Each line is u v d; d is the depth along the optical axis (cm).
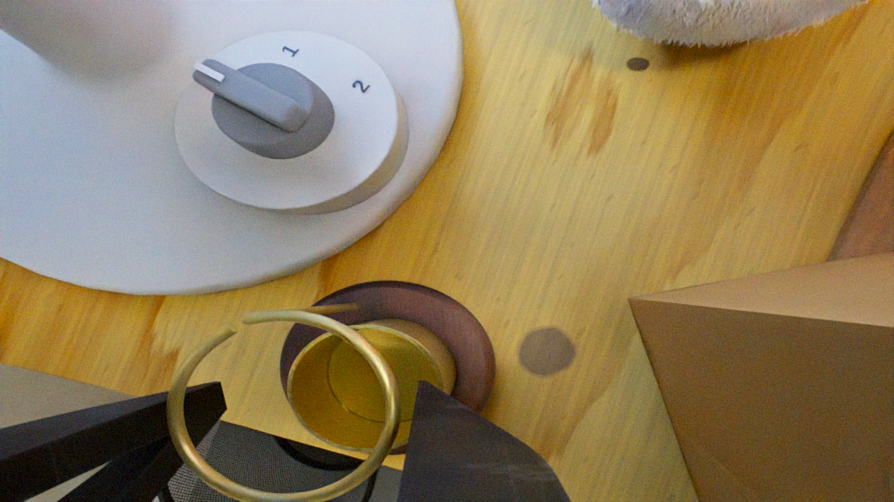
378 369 11.2
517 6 20.8
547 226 20.0
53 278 22.1
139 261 19.8
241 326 21.1
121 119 18.4
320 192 17.3
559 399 19.5
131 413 11.1
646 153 19.8
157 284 20.0
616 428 19.2
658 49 20.1
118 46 16.7
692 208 19.5
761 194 19.3
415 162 19.3
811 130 19.2
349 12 19.0
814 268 15.9
